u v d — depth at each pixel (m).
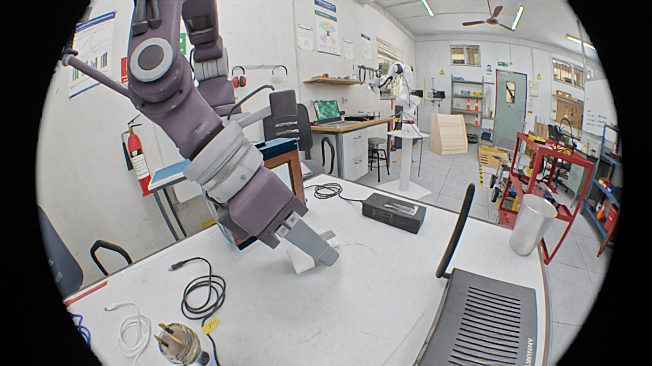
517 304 0.092
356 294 0.190
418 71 4.400
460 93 3.813
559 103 1.734
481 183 1.885
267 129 1.523
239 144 0.137
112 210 0.682
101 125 0.539
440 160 2.786
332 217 0.347
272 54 1.452
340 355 0.121
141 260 0.207
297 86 1.767
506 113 3.060
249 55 1.296
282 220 0.138
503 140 3.340
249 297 0.187
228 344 0.122
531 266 0.140
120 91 0.210
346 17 1.994
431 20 2.786
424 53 4.040
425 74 4.296
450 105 4.144
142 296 0.141
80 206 0.435
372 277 0.211
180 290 0.175
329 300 0.185
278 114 0.148
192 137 0.111
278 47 1.471
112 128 0.619
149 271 0.190
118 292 0.123
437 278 0.189
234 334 0.136
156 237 0.995
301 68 1.739
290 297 0.190
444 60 3.743
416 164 2.685
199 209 1.286
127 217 0.790
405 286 0.190
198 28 0.202
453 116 3.072
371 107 2.913
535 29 1.236
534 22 1.068
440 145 3.012
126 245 0.772
